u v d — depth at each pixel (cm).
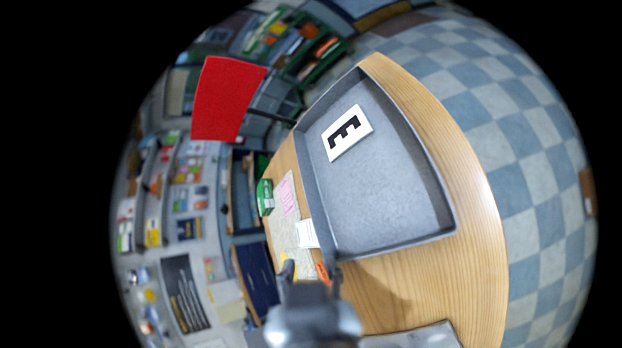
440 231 14.6
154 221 50.1
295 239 34.4
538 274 34.7
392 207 18.6
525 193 41.3
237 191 171.1
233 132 26.1
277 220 40.2
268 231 47.5
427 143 14.7
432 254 16.3
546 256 30.9
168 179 71.0
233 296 120.4
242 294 105.2
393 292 20.3
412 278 18.2
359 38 76.4
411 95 14.1
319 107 21.8
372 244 21.2
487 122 47.4
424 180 15.5
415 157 15.7
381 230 20.0
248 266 116.6
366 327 24.5
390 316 21.0
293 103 135.7
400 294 19.6
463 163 12.6
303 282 6.6
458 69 42.5
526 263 42.7
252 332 29.6
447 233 11.8
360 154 20.4
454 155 13.0
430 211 15.6
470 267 13.3
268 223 45.6
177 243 82.8
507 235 52.6
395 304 20.2
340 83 17.2
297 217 32.6
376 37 65.3
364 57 83.4
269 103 155.7
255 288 114.4
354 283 24.8
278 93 144.7
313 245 30.1
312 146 26.9
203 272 105.7
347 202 23.0
